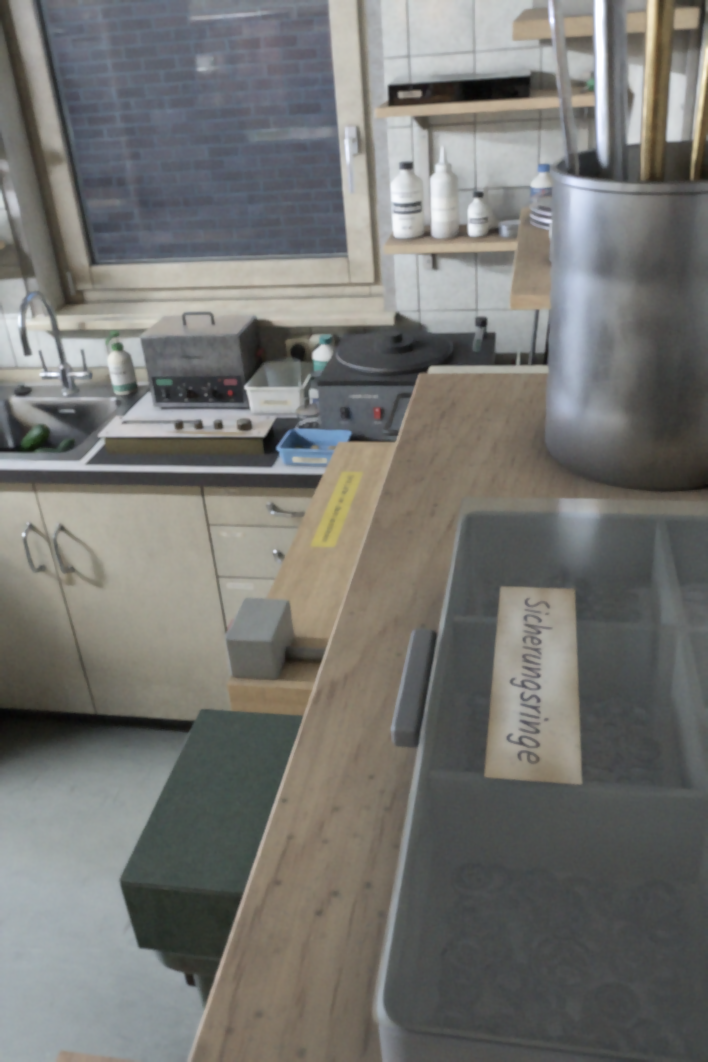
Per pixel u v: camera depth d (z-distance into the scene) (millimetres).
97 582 2438
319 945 227
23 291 2678
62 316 2704
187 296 2749
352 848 252
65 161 2591
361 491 1235
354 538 1130
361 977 219
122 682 2603
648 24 324
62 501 2327
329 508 1200
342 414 2210
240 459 2220
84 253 2716
